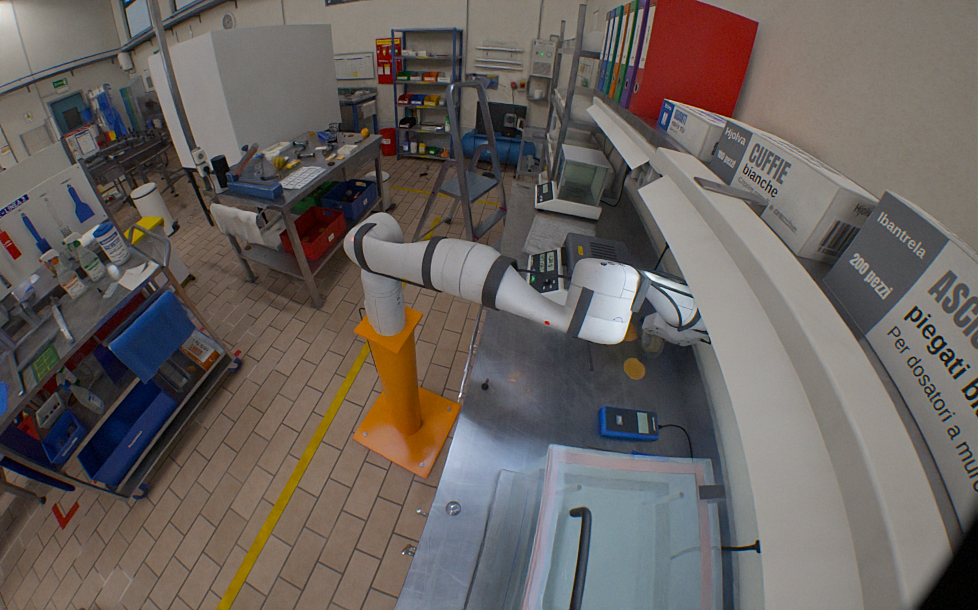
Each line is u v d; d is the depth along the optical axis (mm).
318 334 1741
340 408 1357
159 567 542
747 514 218
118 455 713
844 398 51
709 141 347
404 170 3735
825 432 53
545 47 2672
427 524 390
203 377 1215
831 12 172
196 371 1247
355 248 526
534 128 2659
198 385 1181
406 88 3731
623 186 1287
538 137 2369
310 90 2486
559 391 603
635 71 607
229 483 959
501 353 700
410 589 293
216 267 2219
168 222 2566
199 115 1828
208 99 1707
